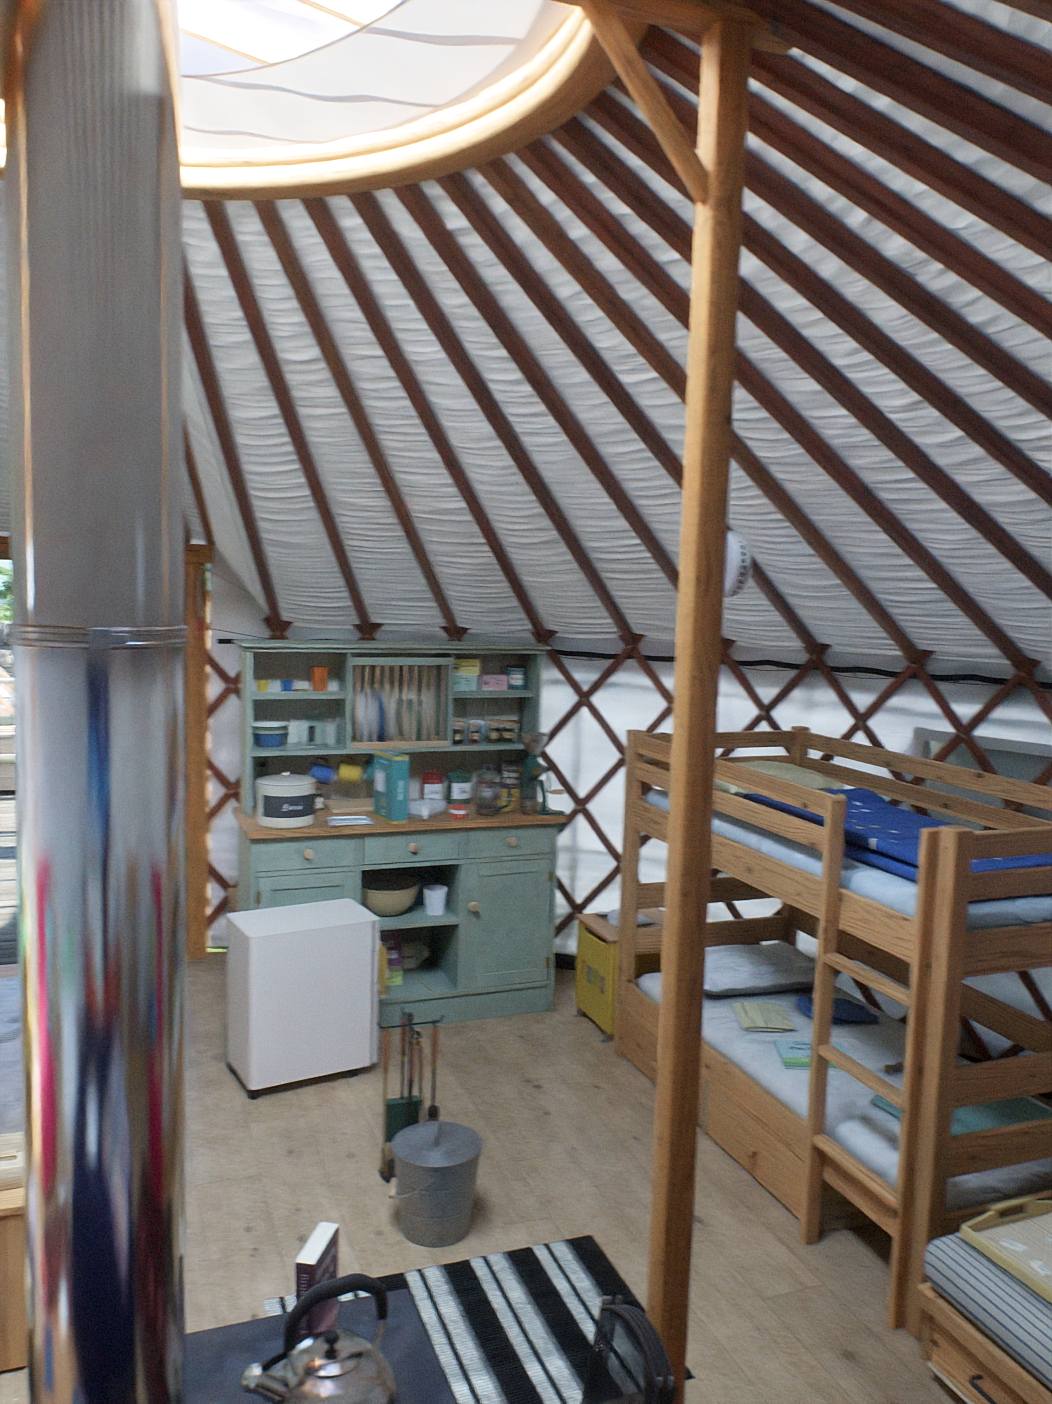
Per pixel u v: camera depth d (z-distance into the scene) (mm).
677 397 3095
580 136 2214
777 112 1917
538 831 4614
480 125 2218
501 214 2595
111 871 1302
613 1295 2845
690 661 1719
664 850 5021
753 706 4774
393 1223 3143
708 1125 3687
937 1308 2480
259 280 2983
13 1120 3660
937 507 3161
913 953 2661
